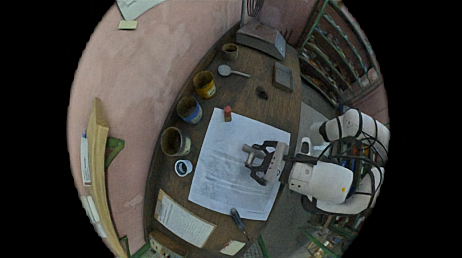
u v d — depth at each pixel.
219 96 0.399
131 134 0.175
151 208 0.274
